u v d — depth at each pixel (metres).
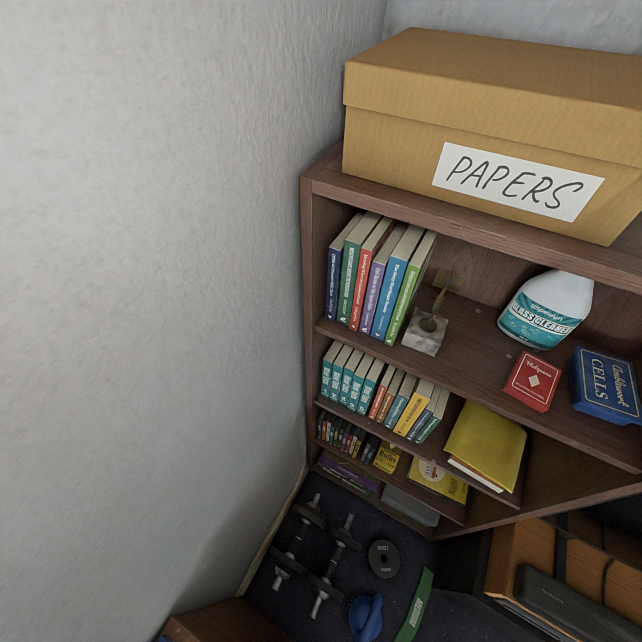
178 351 0.329
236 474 0.642
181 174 0.248
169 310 0.294
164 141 0.225
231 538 0.798
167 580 0.539
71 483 0.271
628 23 0.348
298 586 1.256
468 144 0.304
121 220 0.220
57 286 0.199
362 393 0.782
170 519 0.461
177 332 0.316
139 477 0.354
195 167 0.257
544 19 0.374
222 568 0.835
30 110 0.156
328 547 1.337
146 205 0.232
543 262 0.315
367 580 1.272
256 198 0.345
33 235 0.178
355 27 0.387
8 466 0.216
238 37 0.245
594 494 0.541
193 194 0.266
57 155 0.173
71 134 0.175
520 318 0.570
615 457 0.475
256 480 0.794
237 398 0.503
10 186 0.161
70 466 0.263
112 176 0.203
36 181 0.169
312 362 0.716
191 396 0.384
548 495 0.662
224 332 0.393
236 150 0.291
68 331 0.217
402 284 0.474
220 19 0.226
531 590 0.731
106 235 0.214
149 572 0.467
